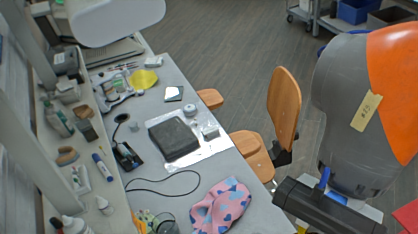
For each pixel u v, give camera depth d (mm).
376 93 304
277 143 1653
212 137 1305
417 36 291
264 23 3956
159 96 1526
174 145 1239
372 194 359
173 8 4407
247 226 1006
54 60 1346
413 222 1179
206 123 1369
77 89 1181
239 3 4449
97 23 478
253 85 2998
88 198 853
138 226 835
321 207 321
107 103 1461
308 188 341
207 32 3835
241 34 3764
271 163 1588
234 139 1285
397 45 296
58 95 1123
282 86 1459
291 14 3798
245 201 1041
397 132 311
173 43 3664
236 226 1007
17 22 1042
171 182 1145
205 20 4084
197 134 1321
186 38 3742
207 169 1183
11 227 572
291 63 3256
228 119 2656
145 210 1003
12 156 640
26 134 627
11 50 1044
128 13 491
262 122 2613
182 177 1160
